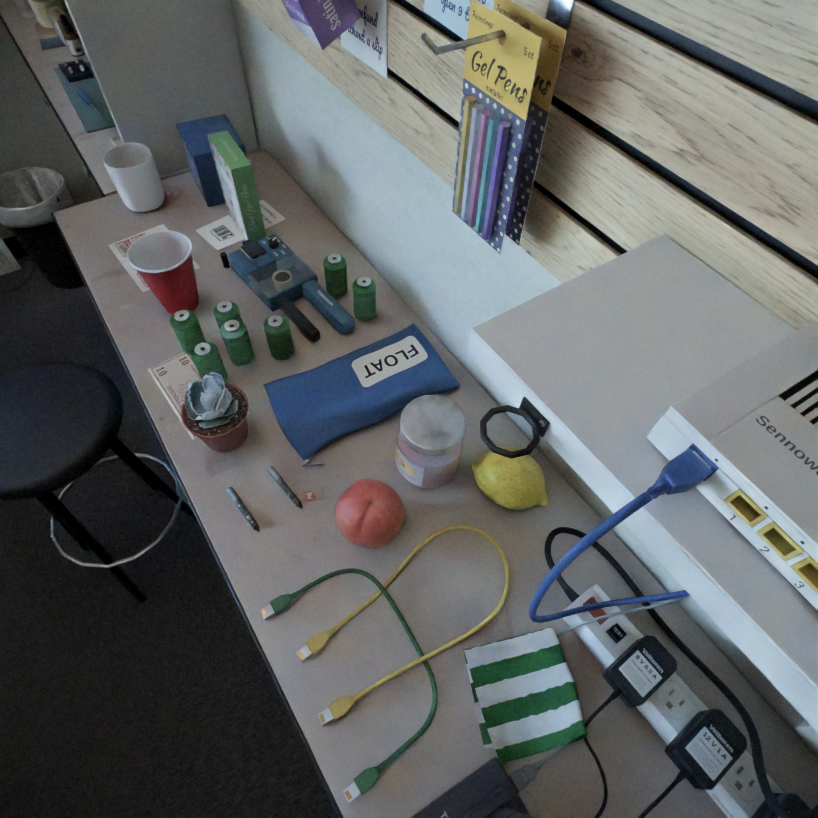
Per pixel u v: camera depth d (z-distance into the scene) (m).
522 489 0.659
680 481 0.267
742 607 0.258
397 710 0.573
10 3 1.573
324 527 0.685
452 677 0.593
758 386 0.290
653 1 0.352
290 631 0.613
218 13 0.978
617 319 0.365
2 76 1.818
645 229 0.434
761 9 0.305
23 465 0.997
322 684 0.583
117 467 1.730
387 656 0.602
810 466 0.263
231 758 1.303
